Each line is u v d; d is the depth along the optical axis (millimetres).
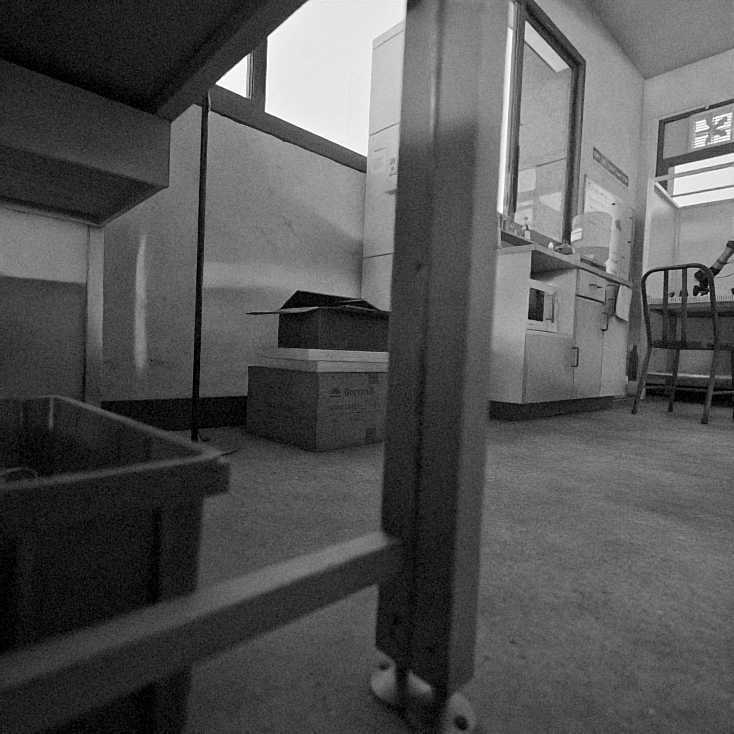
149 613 273
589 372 2688
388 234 2011
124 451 477
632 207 4642
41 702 220
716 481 1246
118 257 1464
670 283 4361
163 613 274
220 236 1692
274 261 1853
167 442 410
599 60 3898
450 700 398
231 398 1745
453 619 366
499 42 366
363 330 1536
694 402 3873
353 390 1459
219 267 1696
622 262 4494
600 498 1043
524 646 496
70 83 850
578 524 872
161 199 1544
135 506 309
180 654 266
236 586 308
